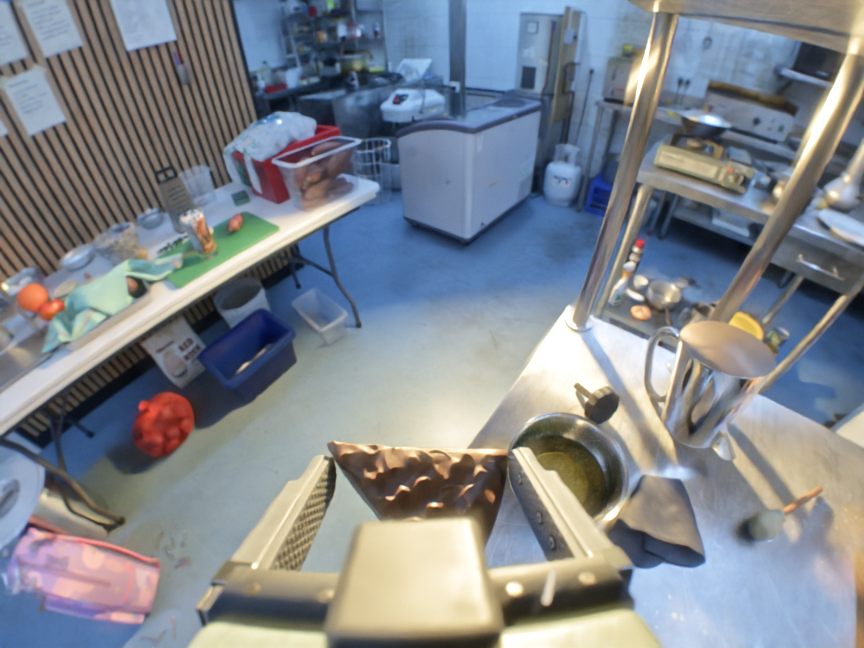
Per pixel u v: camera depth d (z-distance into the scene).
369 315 1.883
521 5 2.461
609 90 2.015
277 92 3.256
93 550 0.699
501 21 2.648
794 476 0.323
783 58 1.572
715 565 0.273
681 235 2.443
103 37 0.904
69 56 0.848
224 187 1.511
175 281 0.933
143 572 0.840
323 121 2.812
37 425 1.203
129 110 1.107
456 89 2.432
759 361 0.286
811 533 0.271
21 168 0.877
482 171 2.005
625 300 1.548
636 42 2.131
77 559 0.651
